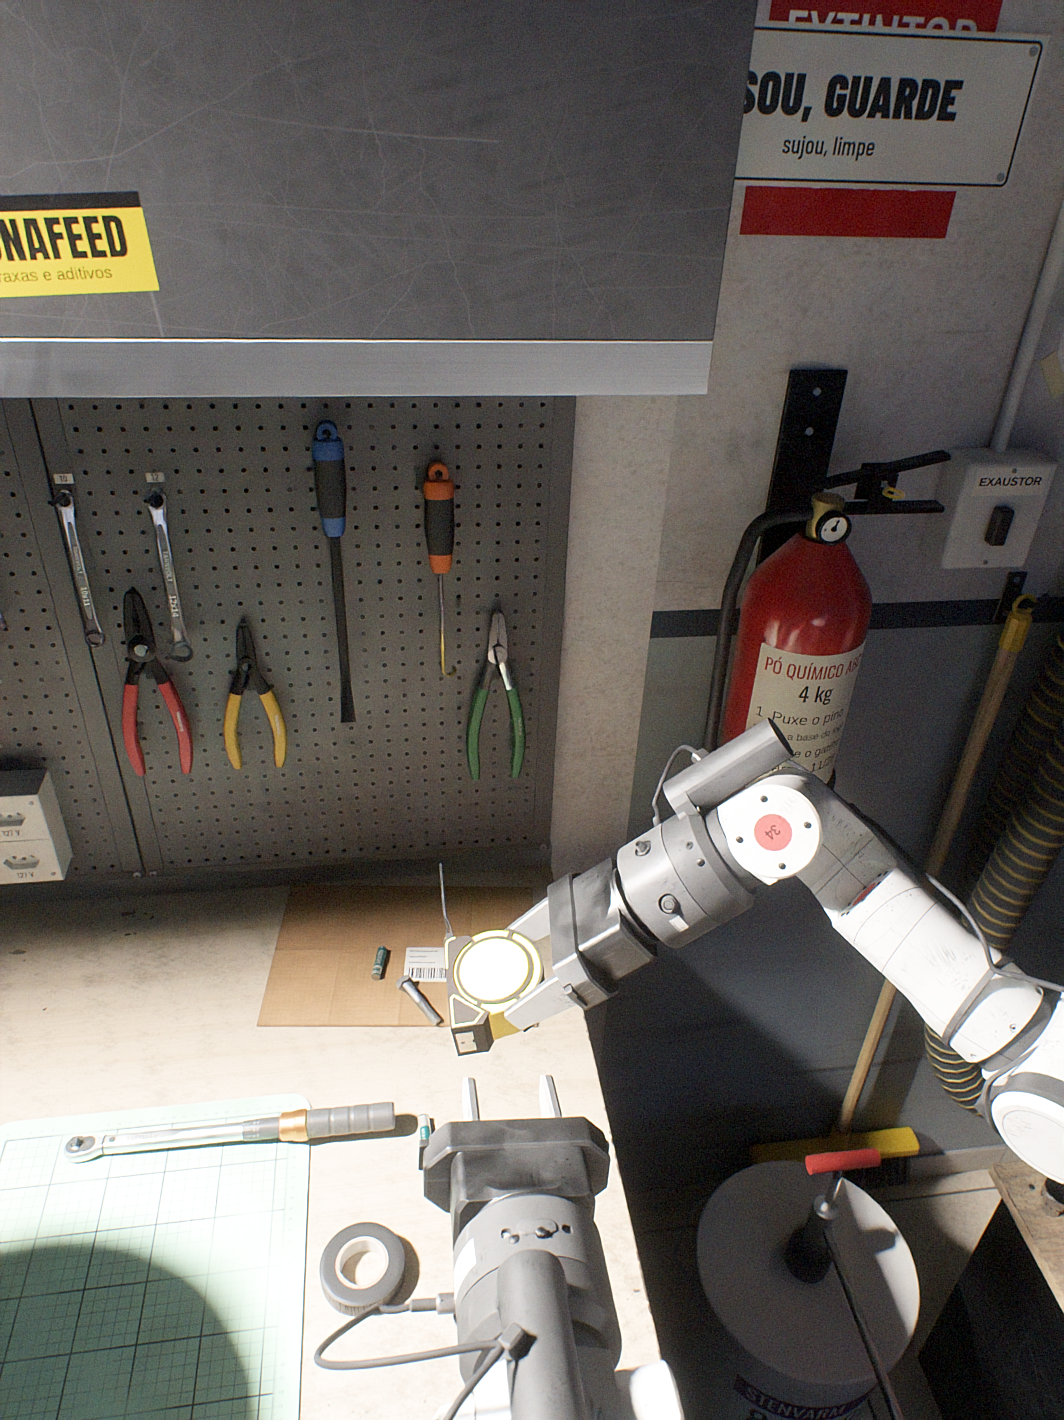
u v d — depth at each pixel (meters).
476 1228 0.580
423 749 1.168
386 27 0.470
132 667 1.037
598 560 1.091
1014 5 0.854
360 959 1.161
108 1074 1.029
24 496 0.938
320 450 0.922
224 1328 0.835
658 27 0.486
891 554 1.142
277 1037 1.074
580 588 1.107
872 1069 1.710
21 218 0.491
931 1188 1.911
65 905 1.216
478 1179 0.620
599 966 0.774
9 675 1.038
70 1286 0.857
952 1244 1.825
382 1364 0.471
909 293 0.979
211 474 0.953
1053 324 1.018
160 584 1.007
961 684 1.264
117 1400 0.789
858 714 1.267
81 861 1.186
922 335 1.004
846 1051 1.670
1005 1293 1.404
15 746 1.086
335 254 0.521
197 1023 1.085
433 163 0.504
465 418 0.959
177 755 1.123
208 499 0.966
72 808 1.142
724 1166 1.813
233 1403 0.791
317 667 1.087
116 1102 1.004
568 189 0.520
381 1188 0.942
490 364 0.563
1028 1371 1.360
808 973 1.540
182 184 0.493
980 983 0.684
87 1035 1.066
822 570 1.002
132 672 1.038
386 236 0.520
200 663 1.063
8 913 1.201
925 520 1.124
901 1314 1.373
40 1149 0.956
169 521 0.972
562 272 0.542
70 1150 0.943
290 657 1.075
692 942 1.461
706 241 0.544
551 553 1.051
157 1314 0.842
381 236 0.519
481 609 1.076
